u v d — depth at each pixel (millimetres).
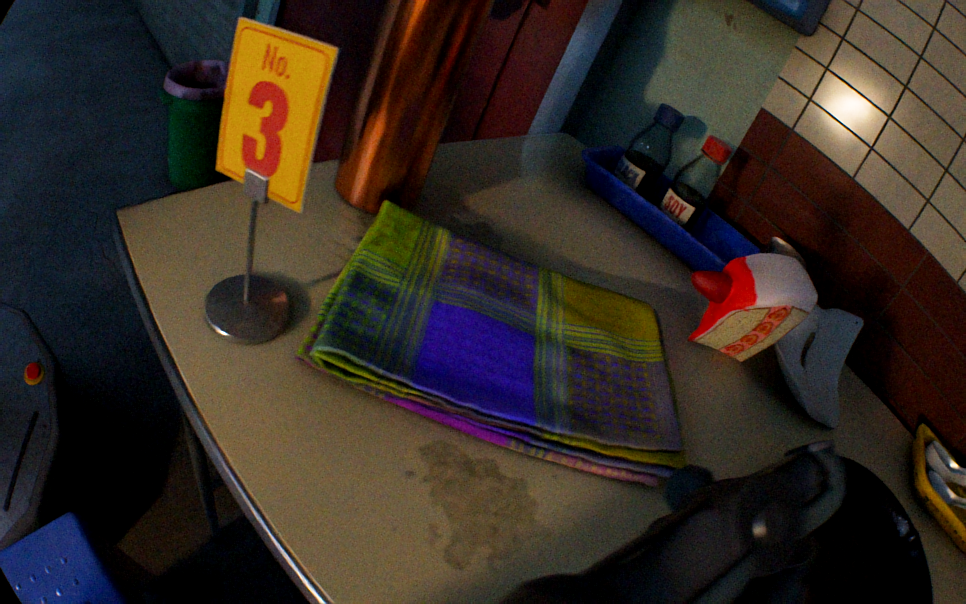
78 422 671
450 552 229
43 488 449
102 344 911
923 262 478
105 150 1366
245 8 1274
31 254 945
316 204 390
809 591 263
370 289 326
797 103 540
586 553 254
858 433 443
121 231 286
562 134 711
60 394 571
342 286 316
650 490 302
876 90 461
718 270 512
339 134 1090
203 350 255
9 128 1201
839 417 447
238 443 226
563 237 491
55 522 303
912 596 263
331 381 278
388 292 332
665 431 313
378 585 203
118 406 836
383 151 369
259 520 204
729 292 395
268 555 781
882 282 525
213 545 743
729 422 379
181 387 234
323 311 301
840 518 327
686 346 434
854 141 504
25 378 534
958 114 389
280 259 331
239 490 210
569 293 400
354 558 209
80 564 292
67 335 870
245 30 190
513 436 288
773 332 396
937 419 494
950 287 456
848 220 539
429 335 317
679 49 620
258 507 208
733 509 76
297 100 204
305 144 215
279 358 275
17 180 1073
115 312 986
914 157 453
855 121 495
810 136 542
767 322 389
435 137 383
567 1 664
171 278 280
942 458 436
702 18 582
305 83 199
